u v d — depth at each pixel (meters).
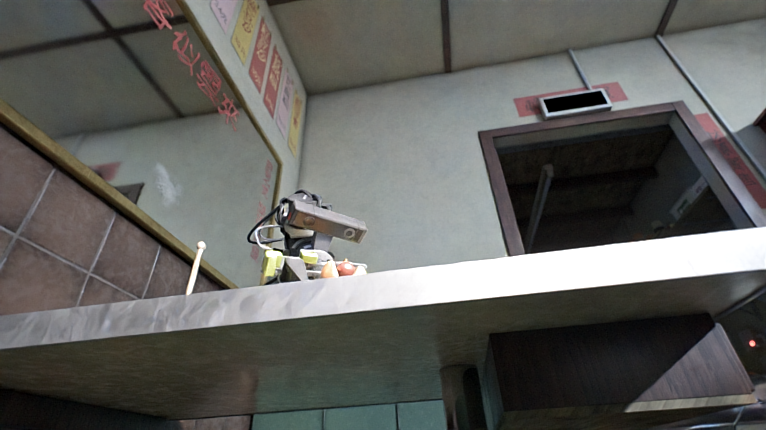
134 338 0.413
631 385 0.406
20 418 0.595
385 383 0.681
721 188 1.702
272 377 0.599
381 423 1.219
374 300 0.375
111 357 0.468
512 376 0.430
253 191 1.524
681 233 2.202
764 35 2.130
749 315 1.995
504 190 1.836
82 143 0.790
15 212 0.657
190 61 1.213
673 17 2.176
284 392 0.706
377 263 1.747
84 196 0.792
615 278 0.349
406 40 2.215
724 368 0.401
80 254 0.765
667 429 0.863
